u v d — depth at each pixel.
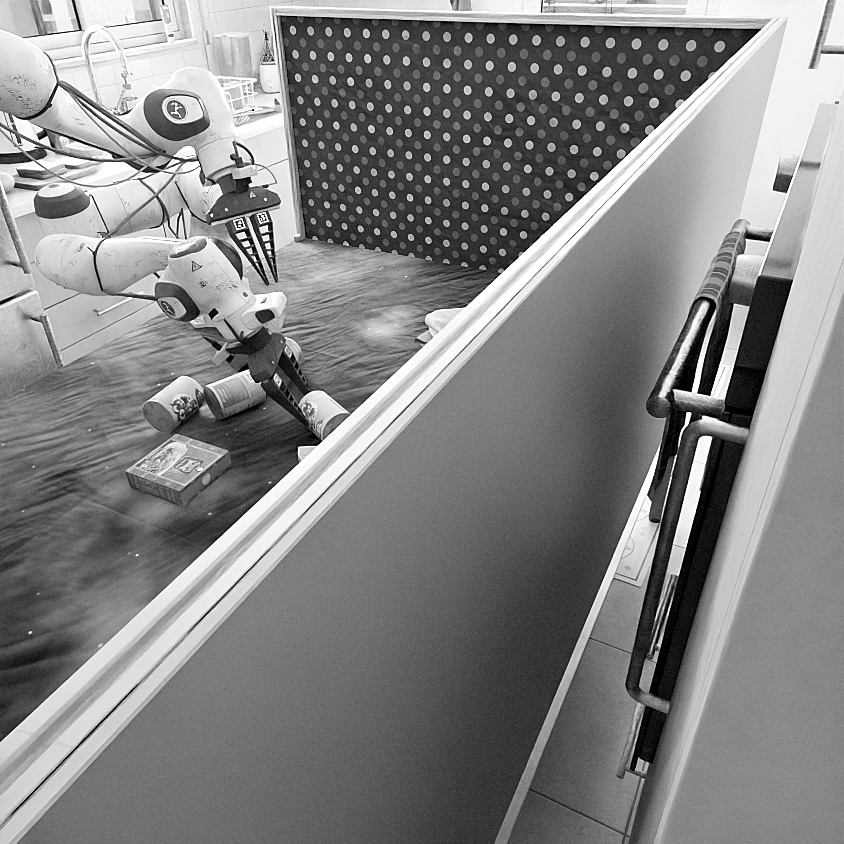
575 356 0.555
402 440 0.305
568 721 1.694
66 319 2.362
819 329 0.113
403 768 0.423
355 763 0.351
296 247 2.300
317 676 0.289
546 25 1.710
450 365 0.345
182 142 1.246
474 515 0.424
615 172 0.607
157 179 1.638
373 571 0.312
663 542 0.555
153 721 0.202
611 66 1.690
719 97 0.899
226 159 1.288
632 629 1.911
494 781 0.699
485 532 0.454
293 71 2.080
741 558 0.147
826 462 0.101
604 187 0.578
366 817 0.386
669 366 0.651
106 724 0.192
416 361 0.349
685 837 0.160
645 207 0.655
